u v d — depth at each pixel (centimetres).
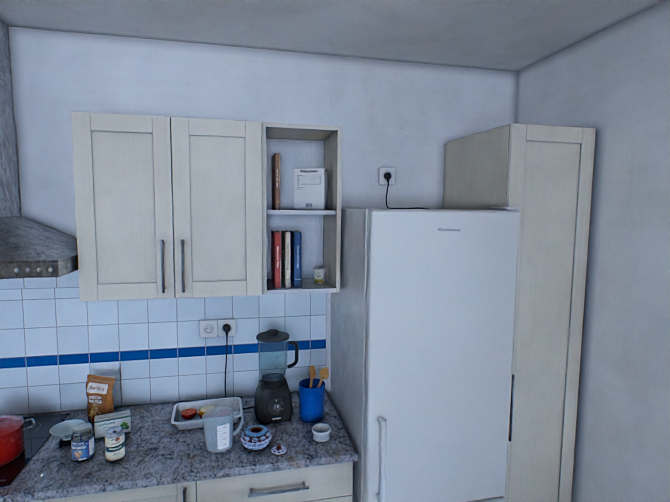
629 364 168.4
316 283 199.6
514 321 167.7
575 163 180.4
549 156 177.4
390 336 156.5
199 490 158.0
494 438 170.6
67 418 191.8
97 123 160.5
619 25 171.1
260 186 175.8
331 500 170.0
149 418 192.6
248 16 168.7
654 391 158.4
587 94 187.0
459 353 163.4
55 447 168.7
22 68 182.8
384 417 159.1
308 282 203.4
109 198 164.5
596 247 183.3
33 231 171.5
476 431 168.4
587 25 173.8
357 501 172.8
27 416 193.3
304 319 219.7
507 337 167.4
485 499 174.1
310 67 209.0
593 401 185.7
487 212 160.5
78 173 160.7
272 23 174.9
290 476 165.3
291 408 192.2
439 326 160.5
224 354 212.4
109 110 191.6
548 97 210.4
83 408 200.5
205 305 208.2
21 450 162.7
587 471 189.4
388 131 220.7
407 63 219.4
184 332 207.2
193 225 172.2
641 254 162.9
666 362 153.8
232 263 177.0
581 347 191.9
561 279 184.4
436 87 224.1
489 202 187.7
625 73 168.7
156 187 167.2
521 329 182.4
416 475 164.4
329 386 227.0
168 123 165.9
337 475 169.5
